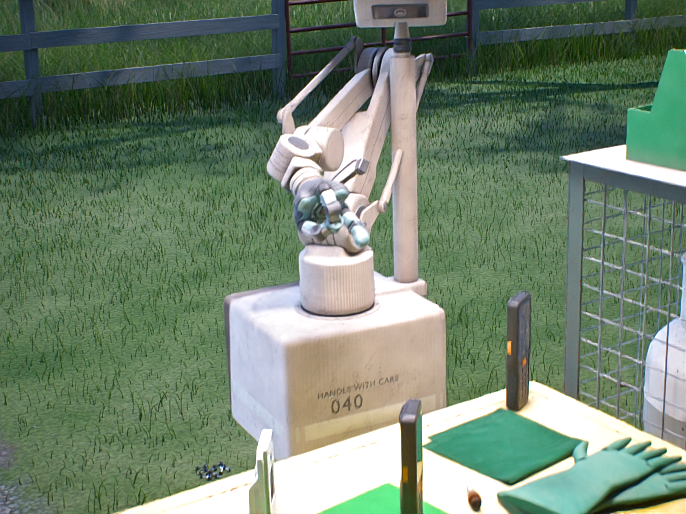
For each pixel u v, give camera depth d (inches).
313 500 69.17
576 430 77.00
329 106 90.99
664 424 82.50
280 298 96.19
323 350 87.98
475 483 70.52
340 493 69.88
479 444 75.10
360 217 90.19
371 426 91.74
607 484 66.49
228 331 97.12
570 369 86.12
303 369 87.60
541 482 66.47
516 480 70.19
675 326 83.99
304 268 91.25
